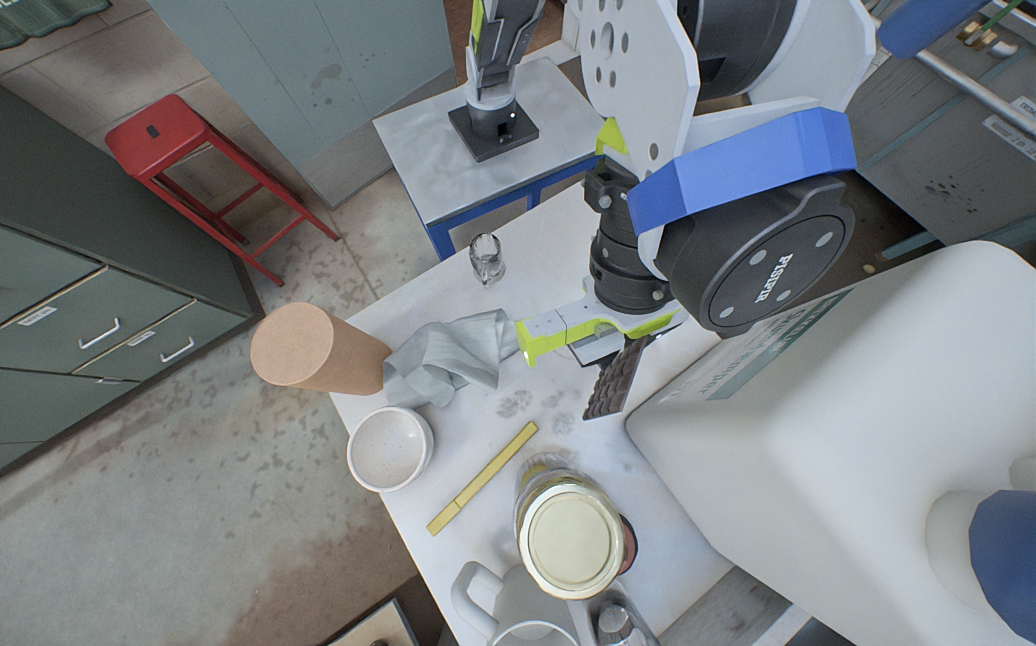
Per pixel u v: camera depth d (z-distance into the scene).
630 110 0.116
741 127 0.107
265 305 1.420
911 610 0.129
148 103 1.005
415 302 0.443
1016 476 0.132
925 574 0.125
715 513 0.264
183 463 1.213
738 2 0.096
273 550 1.116
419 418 0.333
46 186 0.756
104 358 1.022
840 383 0.154
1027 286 0.163
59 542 1.126
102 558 1.109
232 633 1.036
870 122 1.202
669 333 0.423
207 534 1.134
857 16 0.089
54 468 1.211
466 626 0.326
